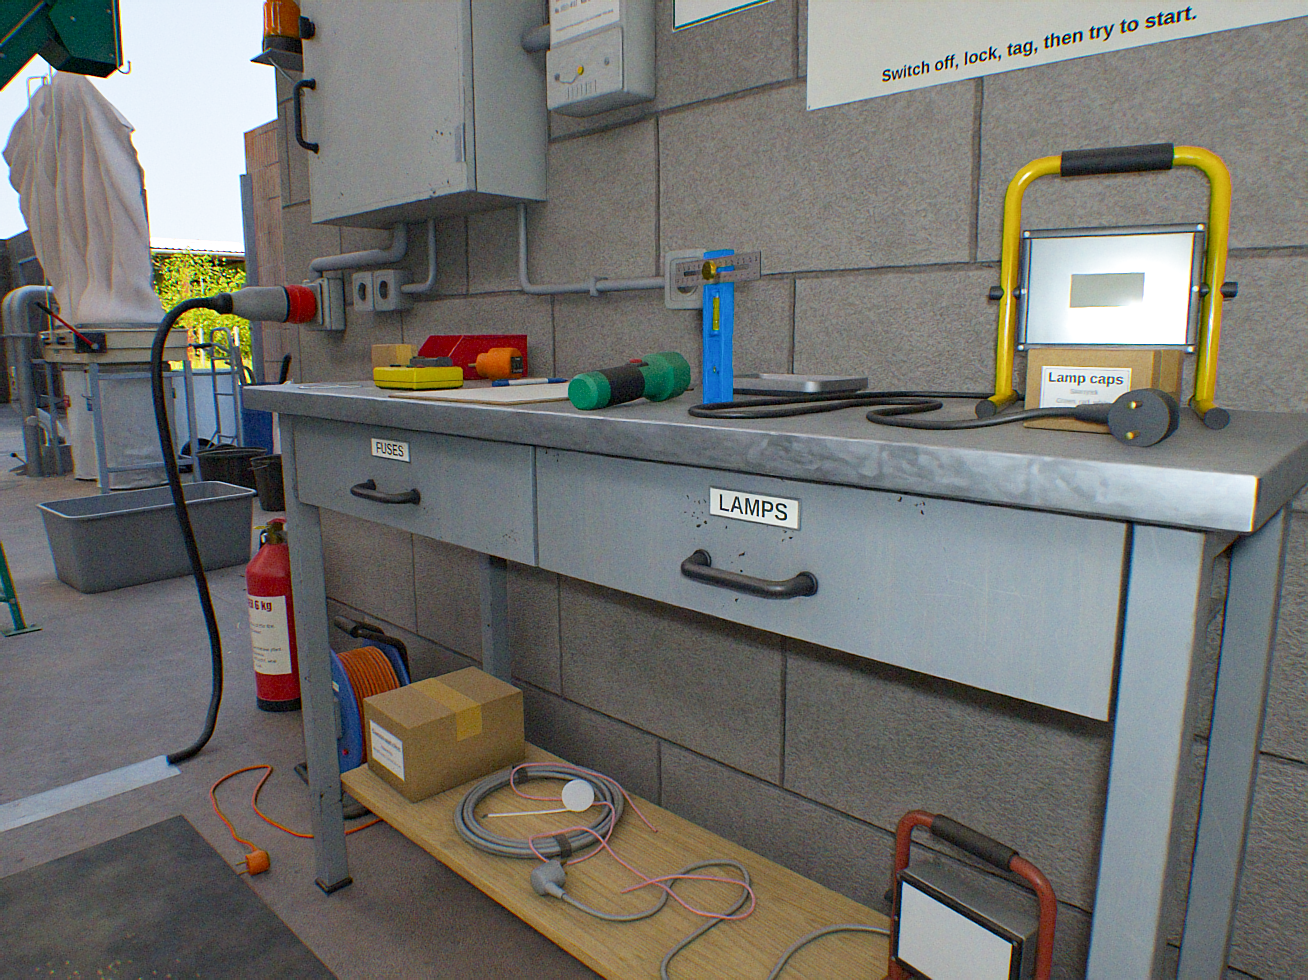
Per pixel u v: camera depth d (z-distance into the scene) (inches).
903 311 42.07
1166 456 19.80
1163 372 23.66
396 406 39.89
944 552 24.19
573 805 53.18
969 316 39.85
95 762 74.36
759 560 28.73
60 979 48.13
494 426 34.91
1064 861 39.86
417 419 38.79
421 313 70.83
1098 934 22.29
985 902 34.25
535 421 33.08
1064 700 22.37
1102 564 21.32
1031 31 36.26
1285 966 33.94
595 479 33.74
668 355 36.80
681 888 45.78
